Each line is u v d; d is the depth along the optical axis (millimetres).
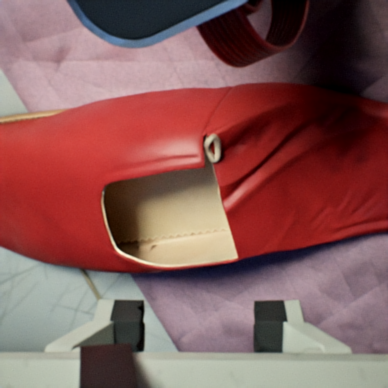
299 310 251
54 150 370
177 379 200
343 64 351
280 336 247
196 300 450
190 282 444
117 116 362
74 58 385
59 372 203
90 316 480
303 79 359
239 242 370
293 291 428
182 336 469
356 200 373
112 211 421
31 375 202
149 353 212
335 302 425
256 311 251
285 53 355
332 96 350
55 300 481
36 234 405
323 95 350
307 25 345
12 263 473
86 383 188
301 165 363
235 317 449
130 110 362
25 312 493
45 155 374
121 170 351
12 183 394
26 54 390
